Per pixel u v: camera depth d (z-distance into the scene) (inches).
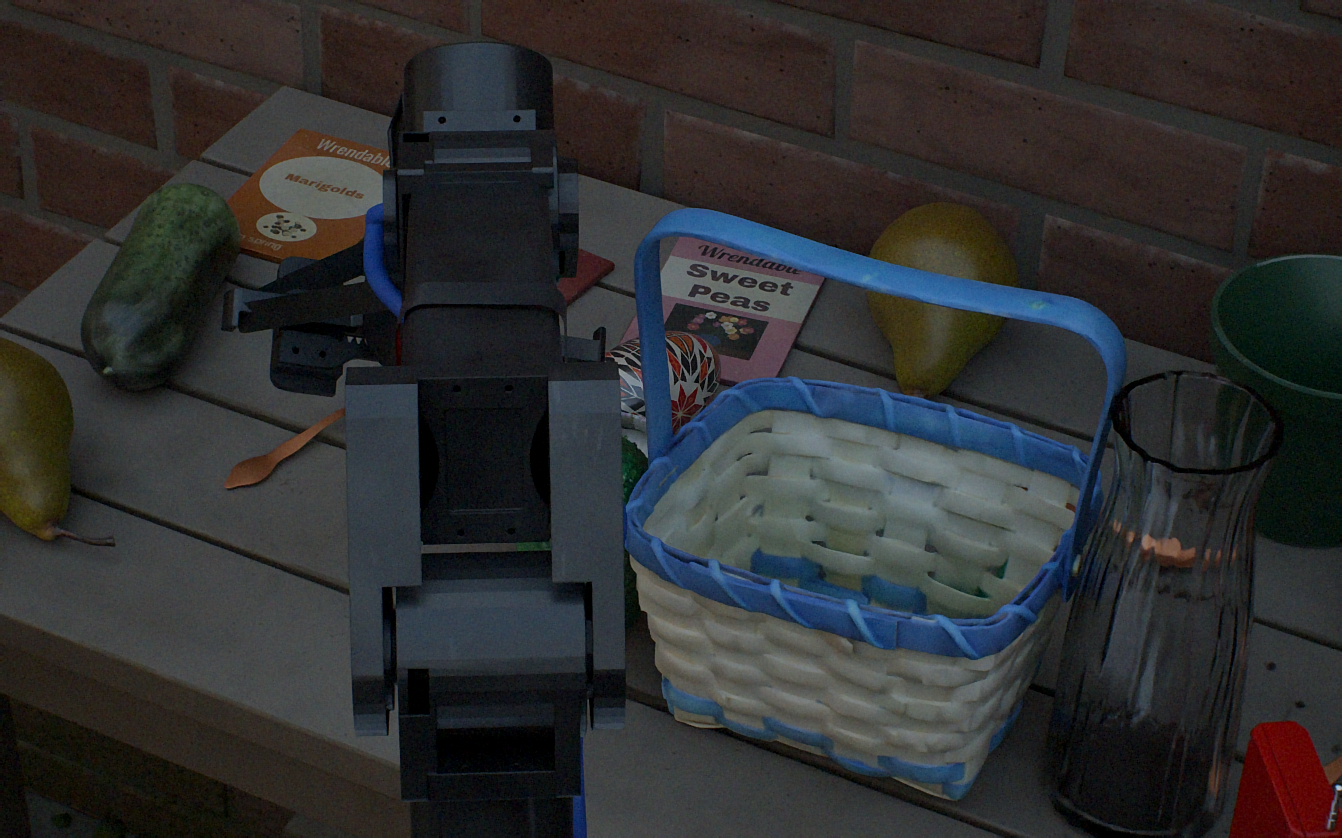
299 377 49.85
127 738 54.90
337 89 67.26
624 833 48.55
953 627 45.61
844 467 51.78
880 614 45.89
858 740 48.14
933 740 47.58
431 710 35.30
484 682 35.20
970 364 59.09
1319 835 42.49
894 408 51.08
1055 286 60.82
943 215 57.99
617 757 49.96
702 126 62.89
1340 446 52.64
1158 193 58.45
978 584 51.45
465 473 35.88
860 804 49.19
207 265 58.91
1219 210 58.00
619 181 64.88
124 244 58.86
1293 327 55.87
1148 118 57.63
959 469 51.06
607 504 35.17
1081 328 44.79
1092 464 46.03
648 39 62.25
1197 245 58.76
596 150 64.68
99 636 52.13
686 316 59.92
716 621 47.85
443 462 35.74
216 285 59.34
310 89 67.84
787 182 62.67
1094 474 46.58
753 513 52.46
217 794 85.30
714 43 61.50
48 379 54.15
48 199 74.12
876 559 52.05
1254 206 57.62
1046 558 50.58
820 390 51.40
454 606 35.27
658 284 48.36
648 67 62.67
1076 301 45.30
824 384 51.59
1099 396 58.33
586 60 63.36
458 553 36.21
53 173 73.49
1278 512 54.30
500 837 36.34
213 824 86.36
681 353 55.90
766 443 52.07
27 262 75.85
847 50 60.10
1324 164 56.32
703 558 51.36
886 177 61.38
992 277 57.46
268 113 66.08
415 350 36.60
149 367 56.85
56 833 88.24
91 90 71.24
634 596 51.00
